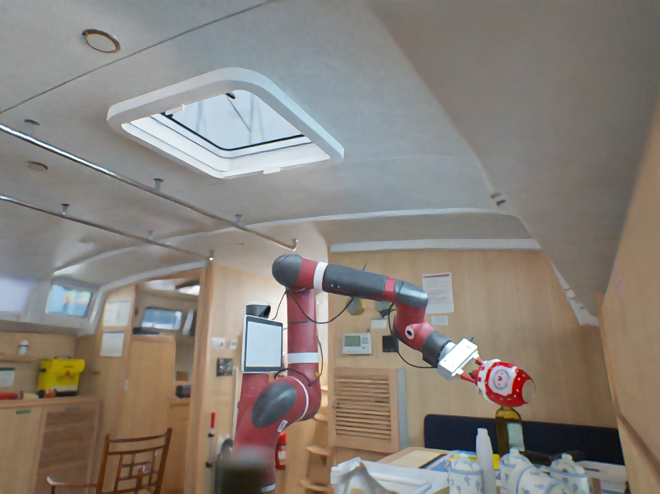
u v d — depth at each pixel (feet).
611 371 4.428
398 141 4.689
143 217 8.288
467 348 4.294
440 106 1.672
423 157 4.991
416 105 3.792
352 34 3.043
